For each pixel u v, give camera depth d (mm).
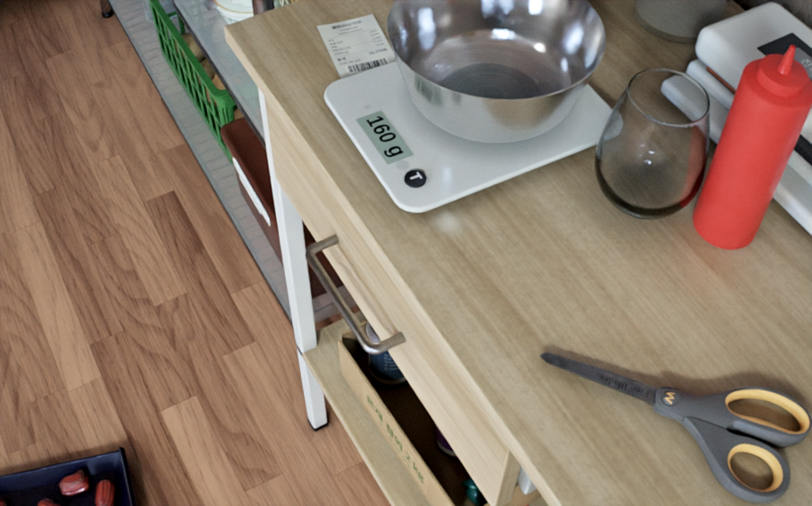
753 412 636
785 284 706
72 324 1632
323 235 872
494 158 760
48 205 1808
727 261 720
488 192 761
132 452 1479
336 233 827
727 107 799
